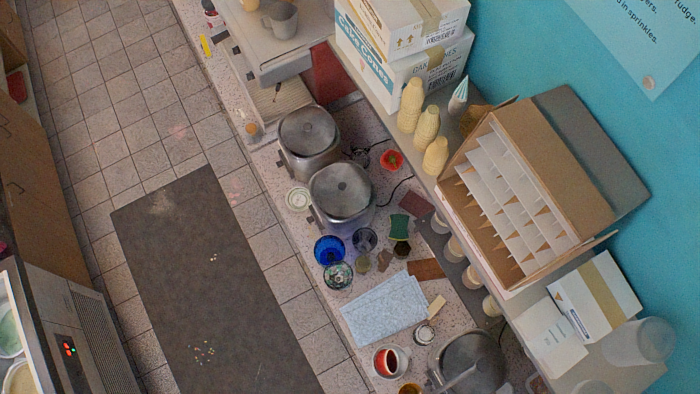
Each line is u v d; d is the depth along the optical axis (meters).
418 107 1.221
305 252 1.686
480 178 1.090
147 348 2.421
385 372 1.471
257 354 2.417
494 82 1.292
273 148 1.833
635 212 0.994
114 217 2.685
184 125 2.906
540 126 0.901
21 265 1.724
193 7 2.096
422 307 1.582
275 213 2.699
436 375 1.394
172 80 3.028
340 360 2.410
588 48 0.908
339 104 1.904
